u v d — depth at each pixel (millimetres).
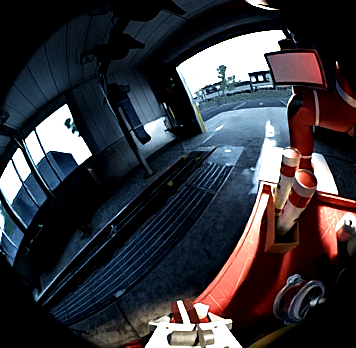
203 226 1115
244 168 1576
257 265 183
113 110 1837
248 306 94
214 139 3060
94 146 2466
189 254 901
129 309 434
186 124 4350
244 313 80
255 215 313
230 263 212
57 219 1702
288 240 167
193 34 1189
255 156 1682
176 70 2709
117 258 1057
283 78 179
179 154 3117
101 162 2702
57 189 1757
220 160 2037
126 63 2008
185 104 3671
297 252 132
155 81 3282
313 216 162
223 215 1121
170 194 1784
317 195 180
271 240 173
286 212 151
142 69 2764
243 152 1937
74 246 1424
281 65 142
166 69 2892
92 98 2031
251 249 232
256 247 228
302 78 105
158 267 864
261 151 1713
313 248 97
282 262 144
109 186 2968
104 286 681
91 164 2492
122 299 540
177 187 1870
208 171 1928
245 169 1548
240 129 3003
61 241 1656
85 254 1157
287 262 133
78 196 2271
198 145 3130
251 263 198
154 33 1062
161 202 1684
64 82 960
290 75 143
